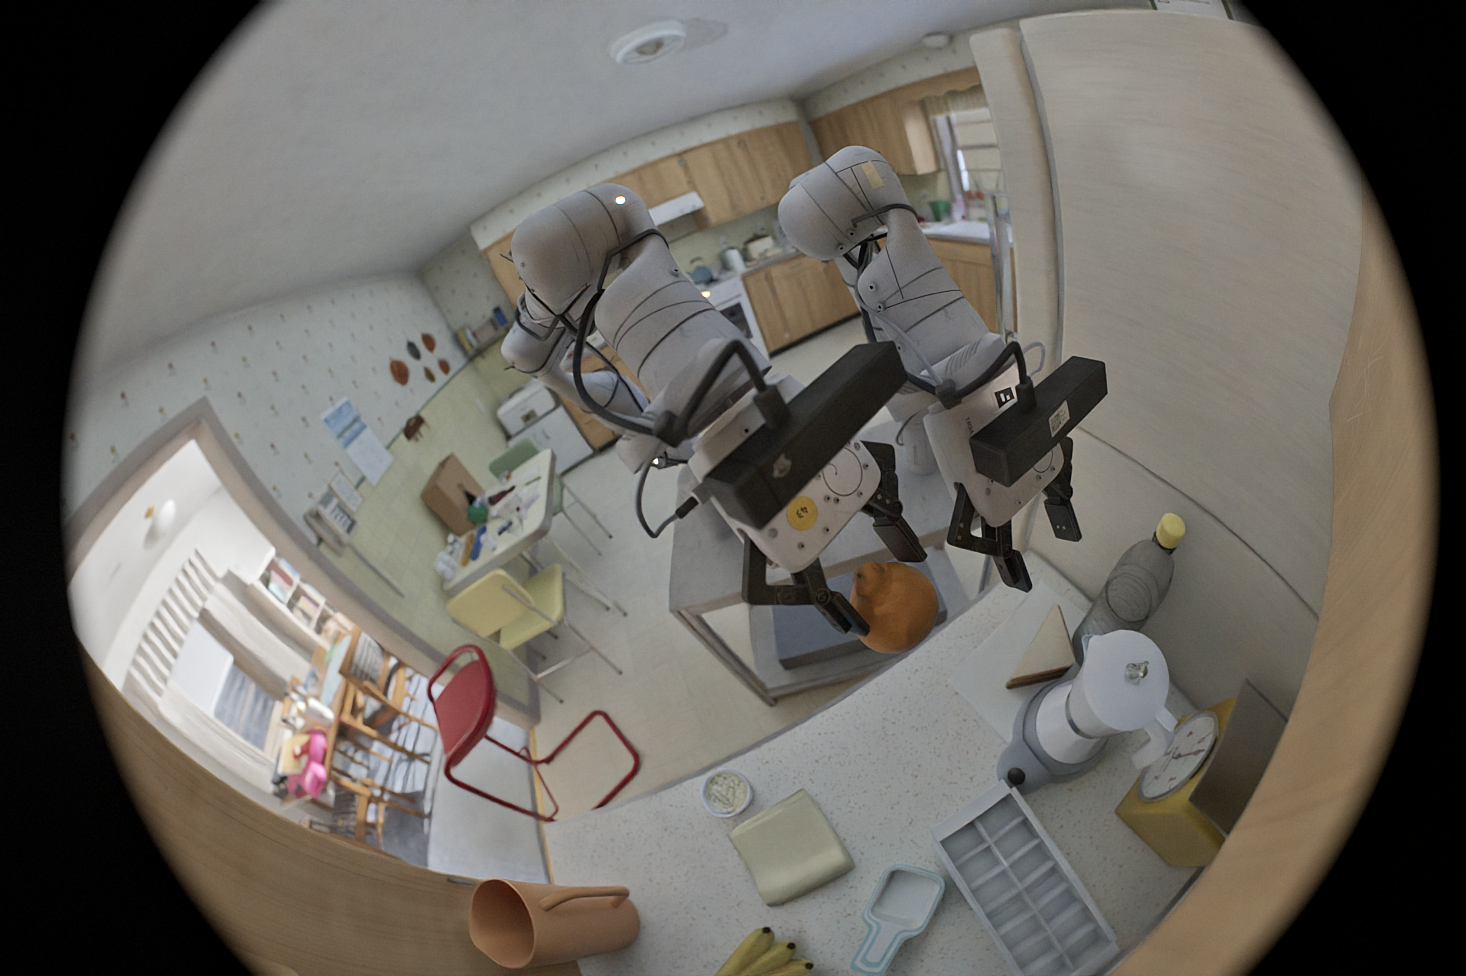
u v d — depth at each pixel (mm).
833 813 412
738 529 254
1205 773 128
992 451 191
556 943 207
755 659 1452
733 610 1823
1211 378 181
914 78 1657
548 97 1039
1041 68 148
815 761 476
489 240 2325
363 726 1253
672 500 2613
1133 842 194
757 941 266
